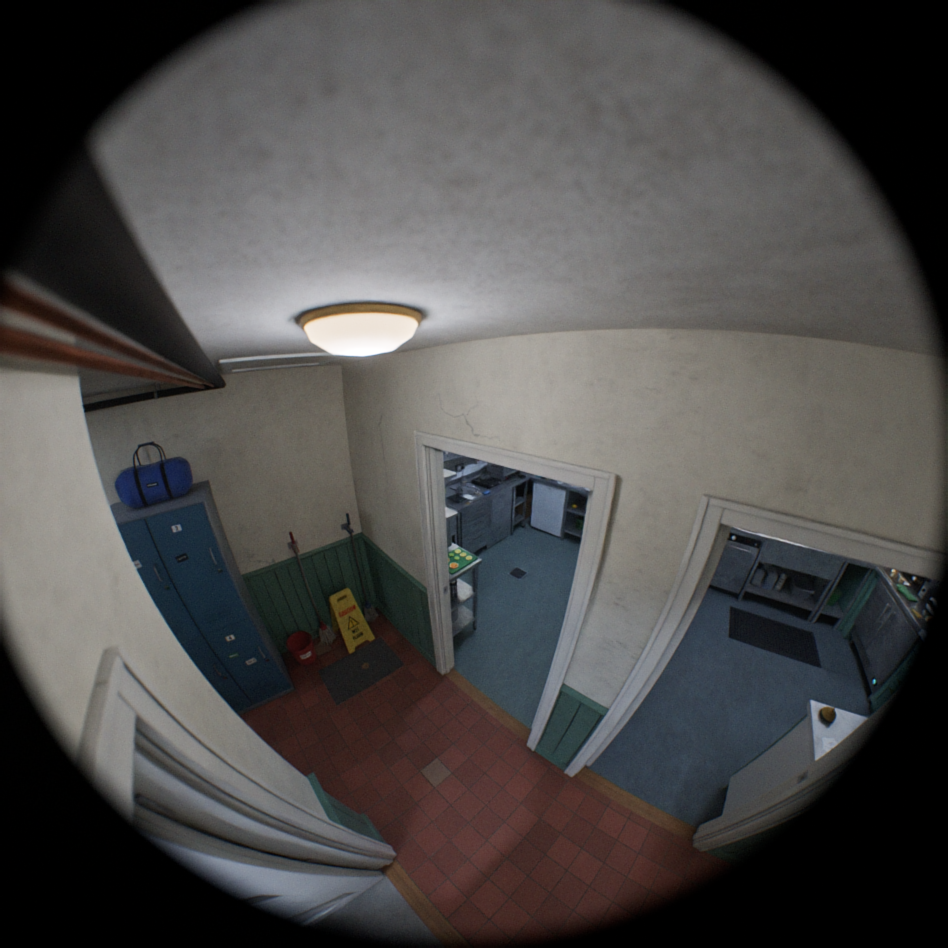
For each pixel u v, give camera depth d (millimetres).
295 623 2172
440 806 1012
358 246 242
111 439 1050
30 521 109
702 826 562
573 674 1045
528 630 2490
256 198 129
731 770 813
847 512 328
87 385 594
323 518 2275
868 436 279
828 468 362
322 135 92
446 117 91
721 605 2290
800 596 1775
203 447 1519
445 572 1789
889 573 923
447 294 448
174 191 90
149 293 89
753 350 457
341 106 75
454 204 181
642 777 1008
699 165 93
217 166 87
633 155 103
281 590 2059
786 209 92
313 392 2037
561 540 4047
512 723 1582
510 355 992
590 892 442
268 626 1983
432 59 56
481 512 3561
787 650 1451
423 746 1418
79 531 192
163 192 86
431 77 65
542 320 666
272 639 2013
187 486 1274
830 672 1029
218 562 1301
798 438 412
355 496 2468
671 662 1832
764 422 471
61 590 129
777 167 66
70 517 179
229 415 1618
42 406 144
